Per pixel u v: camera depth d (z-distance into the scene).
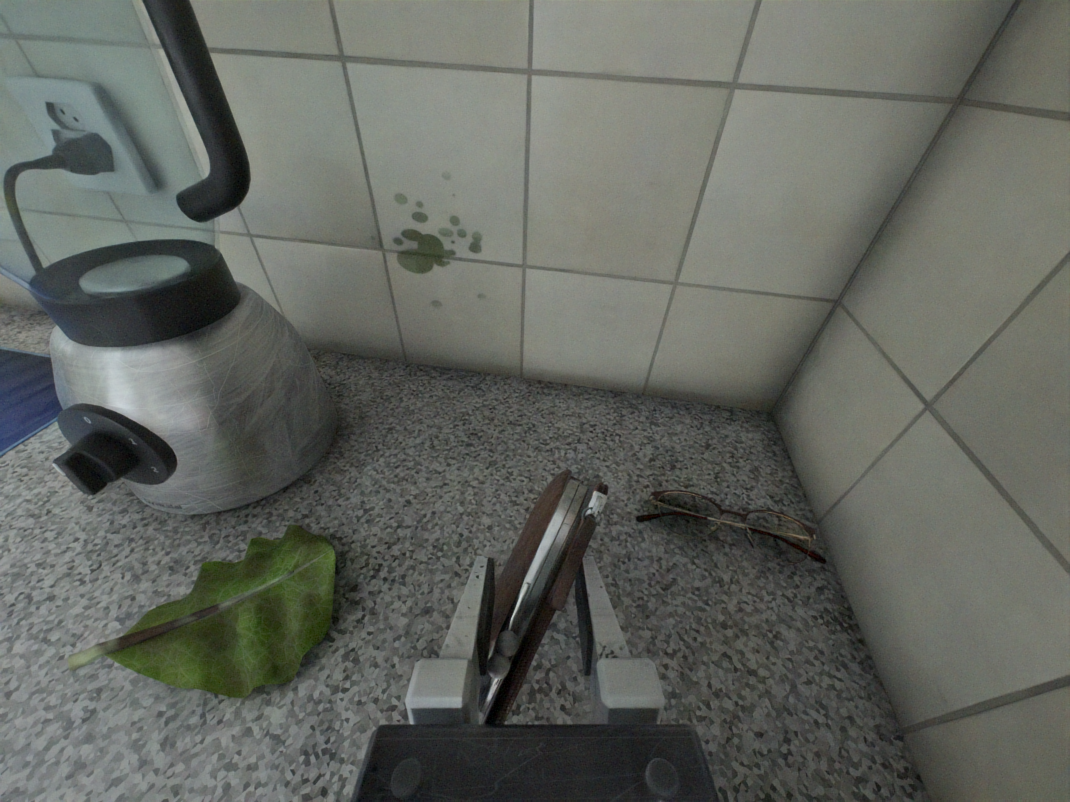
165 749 0.227
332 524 0.336
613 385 0.483
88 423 0.262
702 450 0.419
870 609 0.288
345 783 0.220
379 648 0.269
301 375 0.338
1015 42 0.242
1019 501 0.205
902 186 0.311
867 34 0.262
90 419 0.259
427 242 0.403
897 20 0.256
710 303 0.397
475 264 0.410
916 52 0.264
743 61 0.281
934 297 0.272
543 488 0.373
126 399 0.259
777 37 0.270
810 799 0.224
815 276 0.365
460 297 0.438
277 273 0.456
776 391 0.451
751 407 0.471
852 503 0.321
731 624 0.291
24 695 0.242
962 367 0.246
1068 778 0.171
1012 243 0.226
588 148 0.329
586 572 0.137
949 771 0.219
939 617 0.237
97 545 0.313
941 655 0.232
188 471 0.296
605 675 0.101
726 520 0.357
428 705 0.095
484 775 0.080
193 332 0.272
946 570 0.237
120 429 0.261
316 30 0.307
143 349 0.257
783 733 0.245
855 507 0.317
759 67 0.281
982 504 0.222
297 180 0.384
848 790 0.227
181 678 0.233
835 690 0.264
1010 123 0.237
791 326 0.399
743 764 0.234
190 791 0.215
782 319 0.396
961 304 0.252
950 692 0.224
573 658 0.270
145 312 0.250
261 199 0.402
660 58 0.286
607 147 0.326
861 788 0.228
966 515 0.230
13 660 0.255
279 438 0.326
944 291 0.265
